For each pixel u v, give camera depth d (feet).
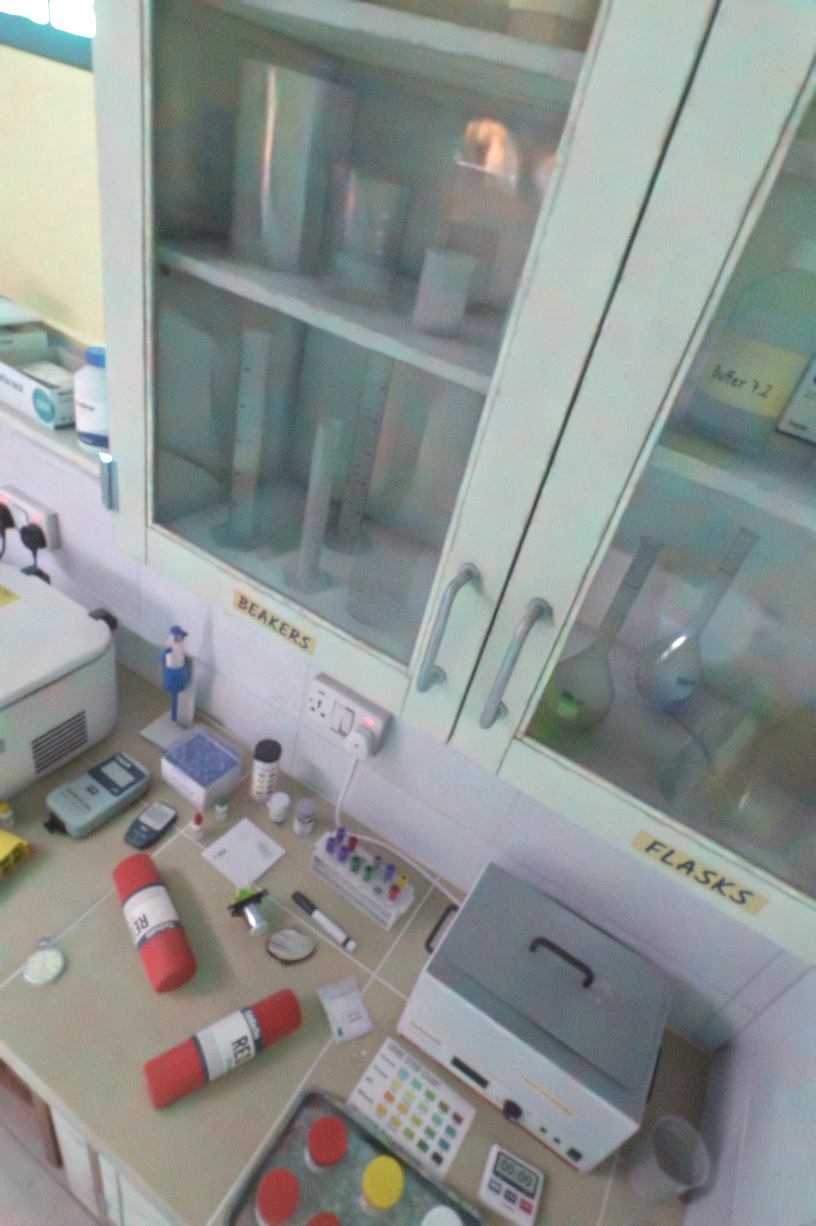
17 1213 4.453
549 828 3.356
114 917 3.302
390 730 3.635
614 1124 2.590
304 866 3.758
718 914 3.059
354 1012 3.187
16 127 3.217
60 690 3.570
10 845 3.317
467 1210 2.651
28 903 3.262
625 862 3.203
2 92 3.171
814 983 2.842
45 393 3.061
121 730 4.216
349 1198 2.648
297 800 4.100
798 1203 2.206
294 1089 2.902
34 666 3.489
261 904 3.526
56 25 2.909
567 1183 2.858
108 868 3.491
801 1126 2.408
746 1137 2.726
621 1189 2.886
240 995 3.151
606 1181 2.896
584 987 2.900
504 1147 2.910
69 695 3.647
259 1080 2.899
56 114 3.065
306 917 3.526
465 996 2.767
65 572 4.598
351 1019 3.159
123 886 3.266
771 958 3.015
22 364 3.370
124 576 4.270
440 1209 2.514
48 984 3.006
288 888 3.632
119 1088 2.765
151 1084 2.653
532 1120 2.863
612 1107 2.568
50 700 3.541
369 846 3.958
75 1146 3.843
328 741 3.945
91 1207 4.473
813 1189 2.171
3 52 3.070
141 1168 2.582
